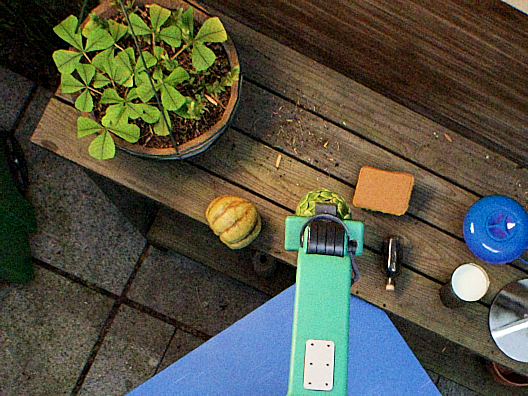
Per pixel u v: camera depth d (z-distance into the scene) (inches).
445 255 51.06
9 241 70.77
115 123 41.66
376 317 51.65
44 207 76.82
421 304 50.73
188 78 41.30
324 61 54.31
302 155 49.89
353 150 50.38
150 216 67.46
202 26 41.86
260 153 49.50
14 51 76.94
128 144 43.29
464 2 40.04
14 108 76.68
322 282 31.63
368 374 51.46
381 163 50.62
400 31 46.04
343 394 29.30
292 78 49.90
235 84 44.23
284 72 49.88
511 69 44.39
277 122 49.72
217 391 50.01
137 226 68.33
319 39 51.18
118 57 41.49
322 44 51.60
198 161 48.93
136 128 41.41
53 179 77.02
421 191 50.96
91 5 62.46
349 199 50.25
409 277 50.67
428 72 48.83
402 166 50.82
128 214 63.69
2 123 76.47
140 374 77.68
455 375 71.86
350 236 37.36
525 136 51.99
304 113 49.99
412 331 71.39
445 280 51.02
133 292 77.78
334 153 50.19
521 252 47.41
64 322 76.77
